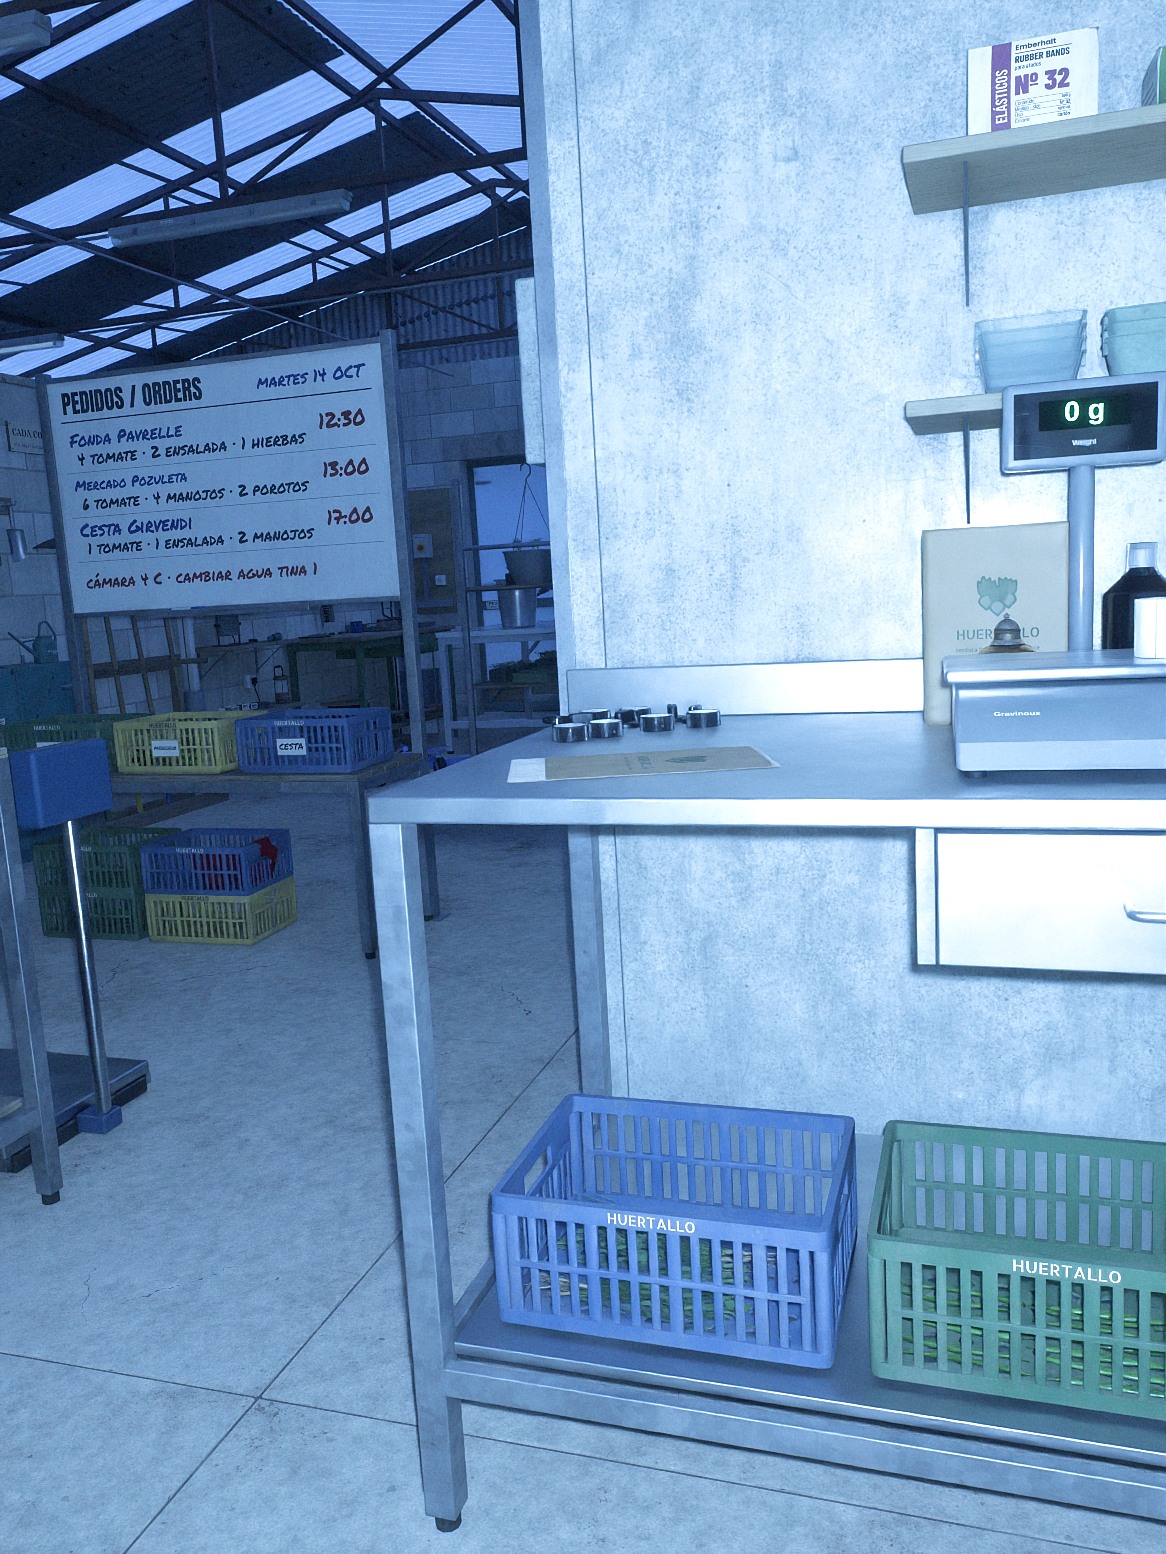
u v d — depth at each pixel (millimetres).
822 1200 1741
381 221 9262
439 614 10791
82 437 4354
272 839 4137
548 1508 1510
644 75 1819
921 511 1800
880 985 1936
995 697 1265
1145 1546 1405
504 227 10045
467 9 5236
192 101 6903
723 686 1909
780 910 1966
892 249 1754
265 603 4231
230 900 4014
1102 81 1641
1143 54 1622
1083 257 1681
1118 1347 1260
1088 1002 1842
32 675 5586
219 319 10423
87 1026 2588
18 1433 1706
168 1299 2010
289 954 3909
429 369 10445
